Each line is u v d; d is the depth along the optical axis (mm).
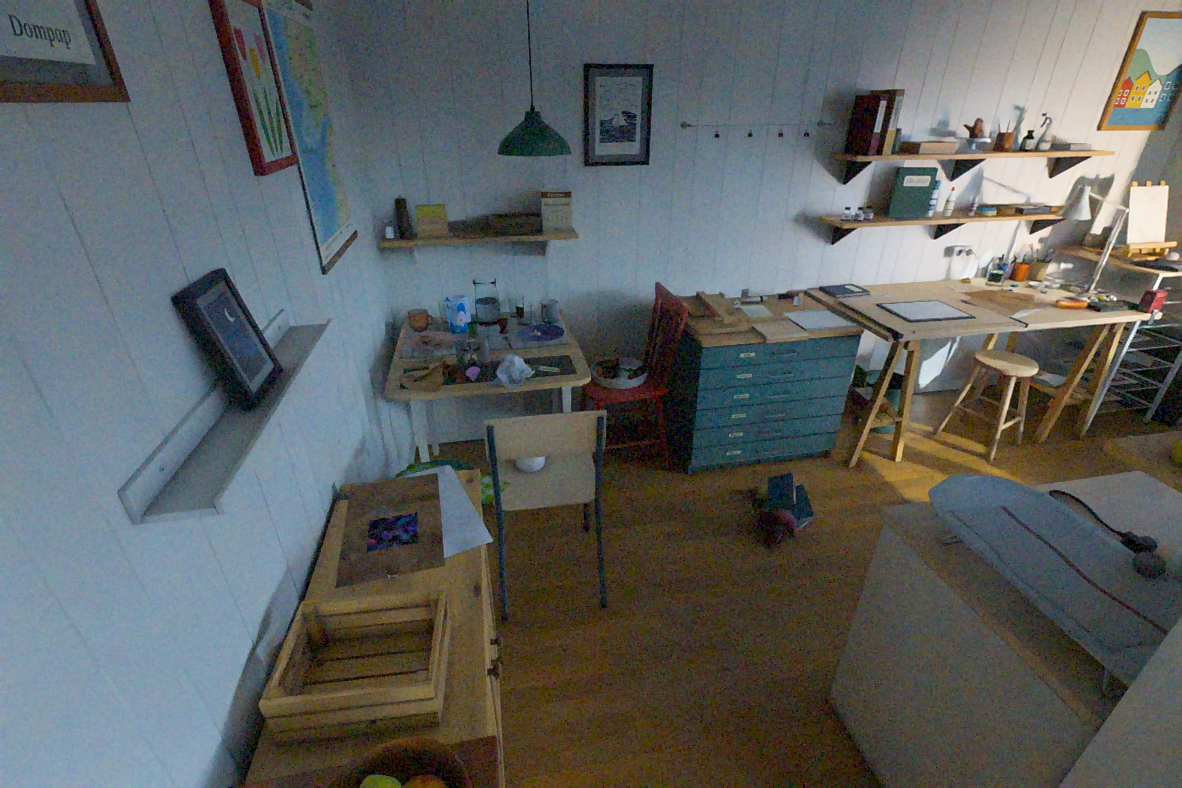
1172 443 864
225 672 853
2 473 505
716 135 2471
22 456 527
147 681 674
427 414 2780
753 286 2949
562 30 2249
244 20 1129
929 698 1288
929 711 1292
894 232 2965
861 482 2690
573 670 1805
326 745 898
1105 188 3097
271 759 879
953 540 1277
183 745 732
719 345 2411
